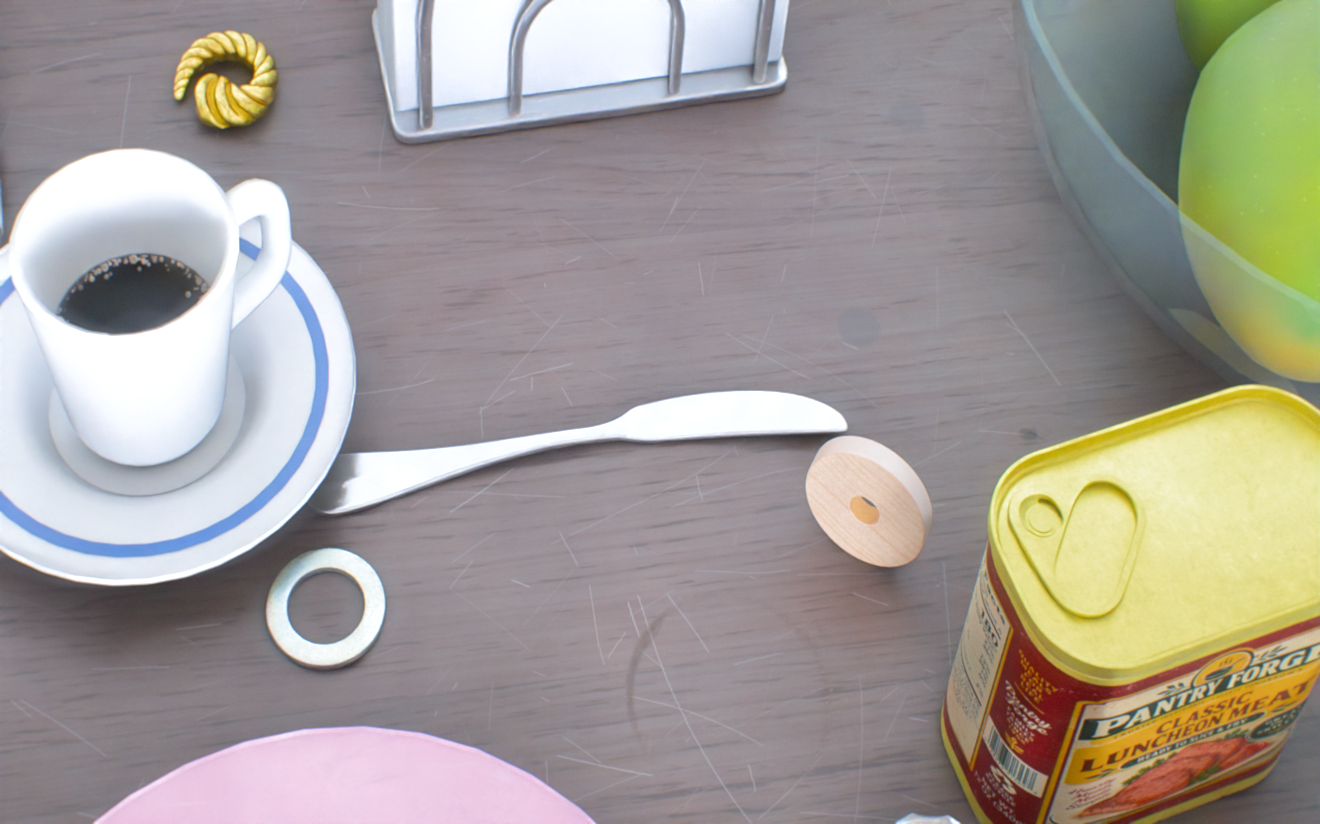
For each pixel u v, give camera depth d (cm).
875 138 72.5
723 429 64.7
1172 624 52.6
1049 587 52.7
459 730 58.6
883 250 69.7
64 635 59.3
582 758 58.5
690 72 72.9
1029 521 53.9
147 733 57.8
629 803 57.8
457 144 70.7
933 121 73.1
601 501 63.2
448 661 59.8
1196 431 56.0
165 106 70.5
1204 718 55.3
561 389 65.4
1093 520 54.1
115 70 71.2
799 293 68.4
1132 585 53.1
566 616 60.9
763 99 73.0
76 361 57.7
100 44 71.8
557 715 59.1
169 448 61.1
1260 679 55.0
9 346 62.9
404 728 58.5
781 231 69.8
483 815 55.3
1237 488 55.0
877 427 65.6
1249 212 62.6
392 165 69.9
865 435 65.4
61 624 59.5
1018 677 53.8
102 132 69.6
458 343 66.1
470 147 70.7
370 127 70.8
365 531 62.0
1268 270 62.0
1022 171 72.2
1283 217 61.9
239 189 60.8
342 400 62.6
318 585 60.8
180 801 54.7
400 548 61.7
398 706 58.9
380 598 60.5
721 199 70.3
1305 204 61.7
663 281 68.2
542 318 66.9
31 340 63.2
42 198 59.4
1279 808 59.5
